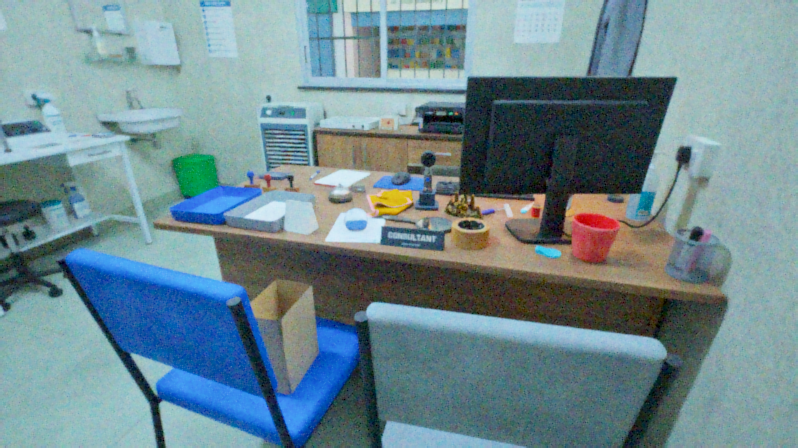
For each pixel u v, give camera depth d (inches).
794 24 27.99
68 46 102.36
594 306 43.37
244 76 129.29
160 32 122.94
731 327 31.41
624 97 36.69
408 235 39.44
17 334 71.77
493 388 23.02
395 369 24.06
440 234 38.75
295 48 121.06
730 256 32.59
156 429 38.92
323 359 41.17
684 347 38.50
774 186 28.22
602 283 33.97
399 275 48.78
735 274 31.65
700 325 36.03
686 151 38.50
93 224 111.14
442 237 38.74
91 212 107.77
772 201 28.26
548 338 20.47
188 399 36.87
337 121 110.17
